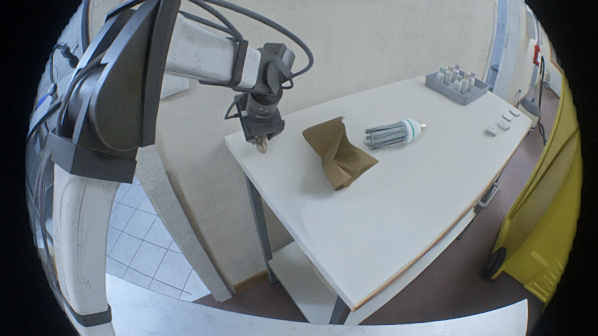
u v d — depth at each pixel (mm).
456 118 740
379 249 416
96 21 301
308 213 475
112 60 129
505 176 1764
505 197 1593
